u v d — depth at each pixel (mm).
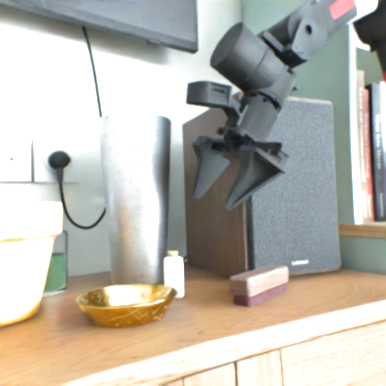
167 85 853
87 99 753
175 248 840
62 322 393
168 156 598
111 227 573
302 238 587
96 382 263
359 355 426
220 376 327
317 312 398
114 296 442
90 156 749
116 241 566
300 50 482
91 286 574
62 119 724
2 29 683
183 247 852
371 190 731
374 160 731
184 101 876
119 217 561
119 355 296
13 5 635
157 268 572
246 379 342
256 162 451
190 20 802
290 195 581
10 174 662
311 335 378
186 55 886
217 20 940
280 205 572
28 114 694
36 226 394
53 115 716
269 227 560
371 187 732
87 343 327
